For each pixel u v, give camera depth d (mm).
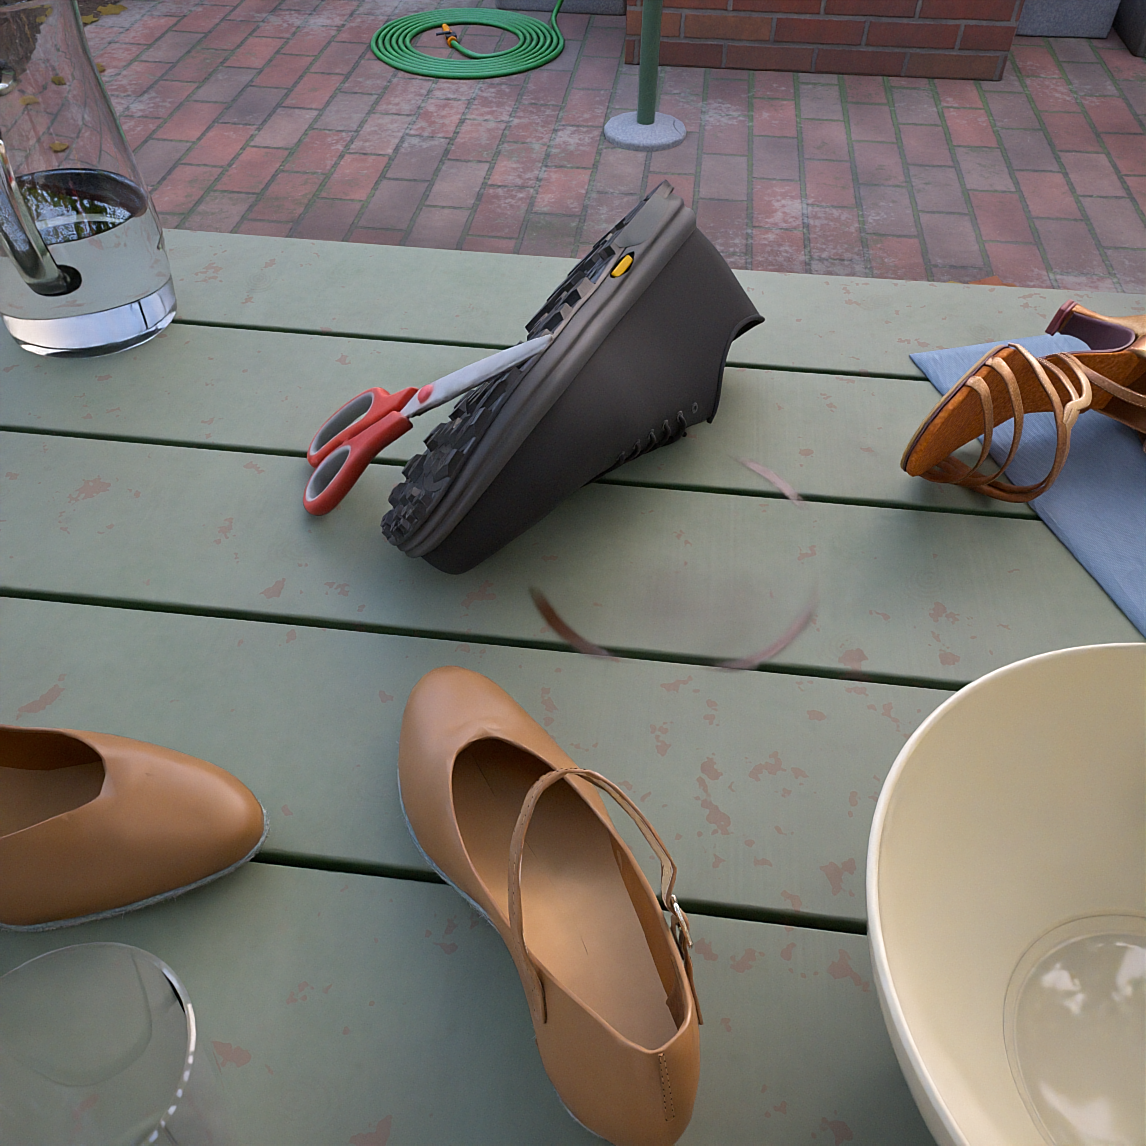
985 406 549
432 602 551
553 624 540
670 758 483
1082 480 624
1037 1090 374
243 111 2894
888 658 526
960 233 2430
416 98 2975
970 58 3054
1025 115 2913
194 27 3356
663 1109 296
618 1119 307
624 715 500
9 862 407
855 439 654
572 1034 319
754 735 492
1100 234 2428
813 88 3050
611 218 2474
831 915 429
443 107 2932
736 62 3135
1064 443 558
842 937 422
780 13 3031
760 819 460
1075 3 3274
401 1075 383
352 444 582
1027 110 2938
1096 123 2874
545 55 3187
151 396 679
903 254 2359
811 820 460
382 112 2903
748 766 480
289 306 759
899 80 3095
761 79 3098
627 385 556
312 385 690
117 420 661
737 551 581
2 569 566
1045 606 553
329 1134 370
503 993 405
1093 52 3254
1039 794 418
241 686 511
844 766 480
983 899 404
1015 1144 347
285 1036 393
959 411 566
